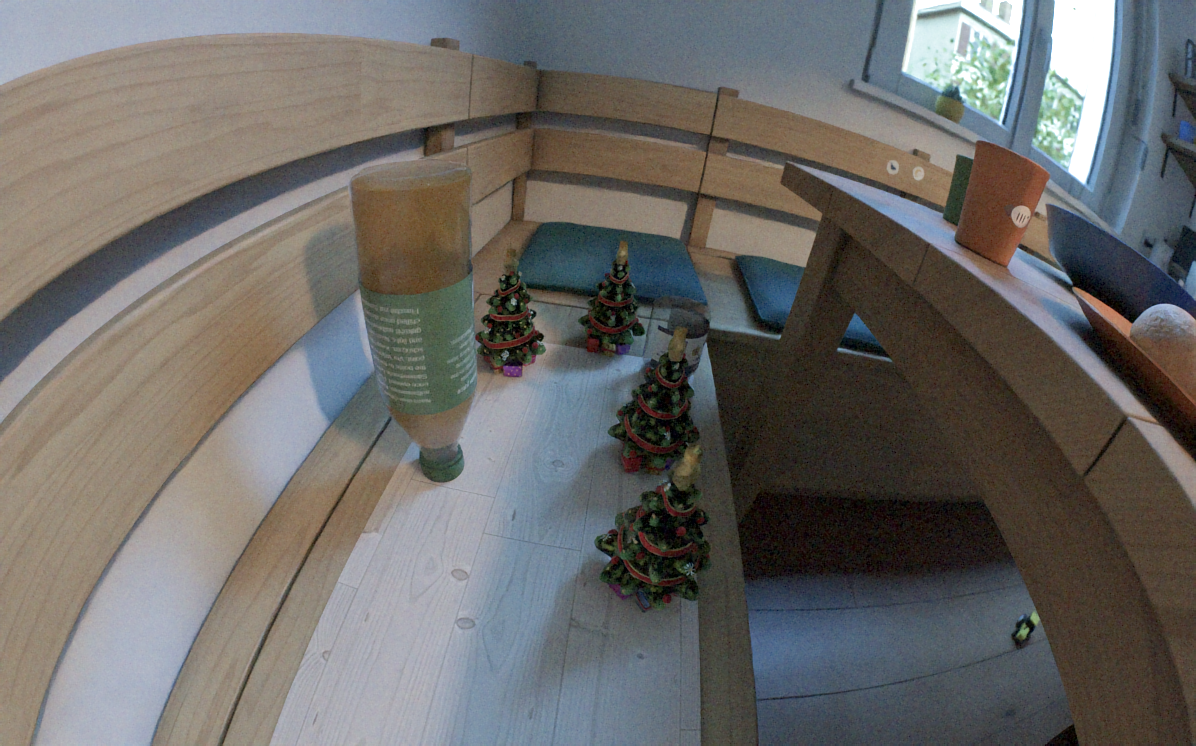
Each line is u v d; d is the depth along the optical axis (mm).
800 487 1001
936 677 592
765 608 753
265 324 251
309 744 164
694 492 251
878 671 624
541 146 920
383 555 303
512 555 329
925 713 528
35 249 61
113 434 122
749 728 227
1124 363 126
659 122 872
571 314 676
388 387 290
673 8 757
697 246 1052
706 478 431
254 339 241
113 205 104
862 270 419
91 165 82
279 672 198
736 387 813
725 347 765
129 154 105
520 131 807
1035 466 172
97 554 98
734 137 874
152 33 101
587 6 767
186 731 123
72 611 68
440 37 467
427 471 369
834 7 701
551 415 477
